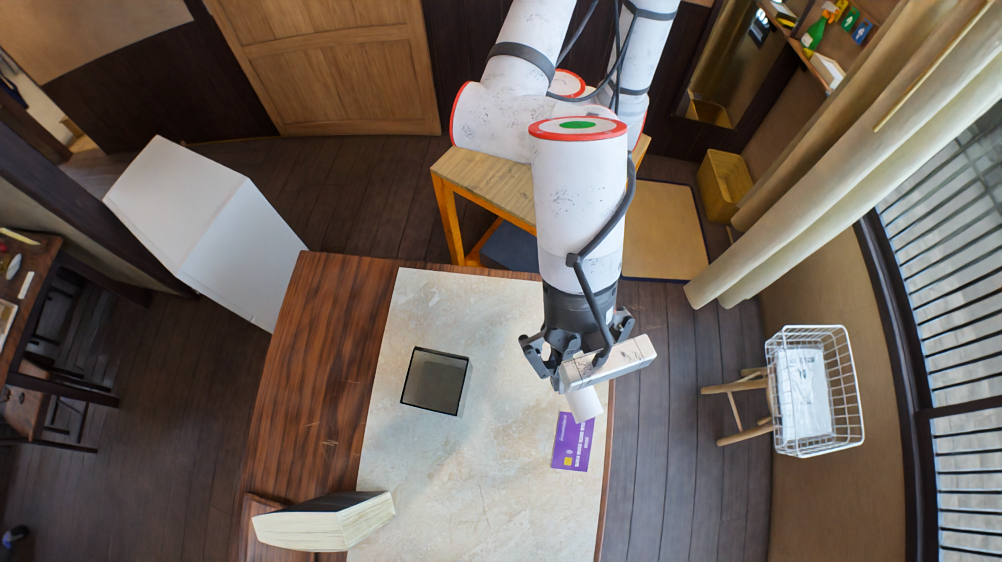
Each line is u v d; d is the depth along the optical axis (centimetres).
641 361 30.9
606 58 138.3
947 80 26.6
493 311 56.8
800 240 82.1
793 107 120.7
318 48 141.6
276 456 46.5
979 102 26.6
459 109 35.3
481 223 168.0
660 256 159.2
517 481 45.7
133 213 84.1
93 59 126.2
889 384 68.4
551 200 27.4
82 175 208.7
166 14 112.9
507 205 82.6
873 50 63.8
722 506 110.6
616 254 29.9
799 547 84.2
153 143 99.3
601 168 24.7
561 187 26.1
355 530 30.7
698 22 111.5
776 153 136.9
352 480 45.6
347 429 48.9
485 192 84.3
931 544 39.9
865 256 84.1
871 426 71.6
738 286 115.6
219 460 119.3
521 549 41.3
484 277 59.3
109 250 102.3
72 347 137.7
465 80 160.4
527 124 34.1
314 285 59.2
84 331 142.8
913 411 58.5
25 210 76.4
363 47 142.0
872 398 73.9
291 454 46.8
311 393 51.1
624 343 31.9
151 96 161.9
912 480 51.3
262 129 196.6
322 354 53.9
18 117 156.9
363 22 129.6
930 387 56.6
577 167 24.7
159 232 80.1
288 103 174.3
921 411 56.2
